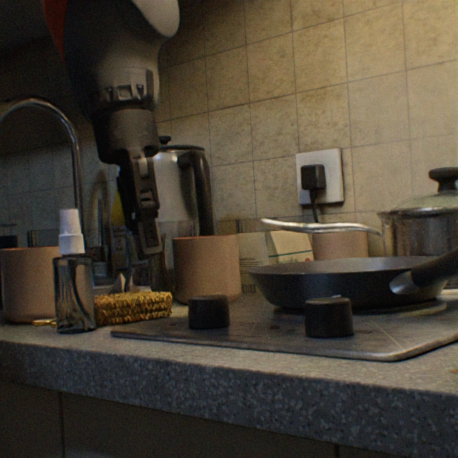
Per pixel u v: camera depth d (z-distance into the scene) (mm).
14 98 1303
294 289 610
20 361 624
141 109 837
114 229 1320
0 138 1770
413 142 1025
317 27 1127
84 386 563
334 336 509
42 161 1652
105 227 1507
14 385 693
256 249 898
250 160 1231
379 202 1066
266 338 526
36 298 742
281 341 509
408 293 590
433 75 1000
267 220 876
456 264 506
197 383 478
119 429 587
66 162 1590
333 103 1113
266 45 1196
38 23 1527
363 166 1082
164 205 1068
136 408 572
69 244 661
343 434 401
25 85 1685
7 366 639
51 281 748
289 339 515
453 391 361
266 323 606
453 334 498
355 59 1083
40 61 1640
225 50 1258
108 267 1506
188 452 533
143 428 567
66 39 833
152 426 559
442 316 585
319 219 1140
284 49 1172
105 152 829
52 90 1613
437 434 363
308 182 1110
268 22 1191
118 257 1312
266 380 437
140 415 569
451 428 358
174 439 543
